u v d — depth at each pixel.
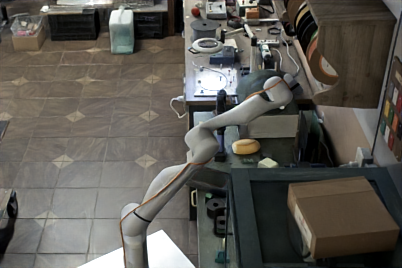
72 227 3.430
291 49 3.385
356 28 1.828
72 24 5.562
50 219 3.499
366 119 2.114
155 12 5.422
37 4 6.525
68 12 5.475
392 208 1.546
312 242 1.406
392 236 1.399
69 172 3.881
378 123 1.969
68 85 4.898
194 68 3.224
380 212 1.437
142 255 2.190
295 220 1.526
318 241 1.383
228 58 3.237
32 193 3.716
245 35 3.559
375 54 1.874
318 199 1.490
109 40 5.614
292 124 2.637
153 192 2.019
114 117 4.433
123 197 3.636
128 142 4.142
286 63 3.242
